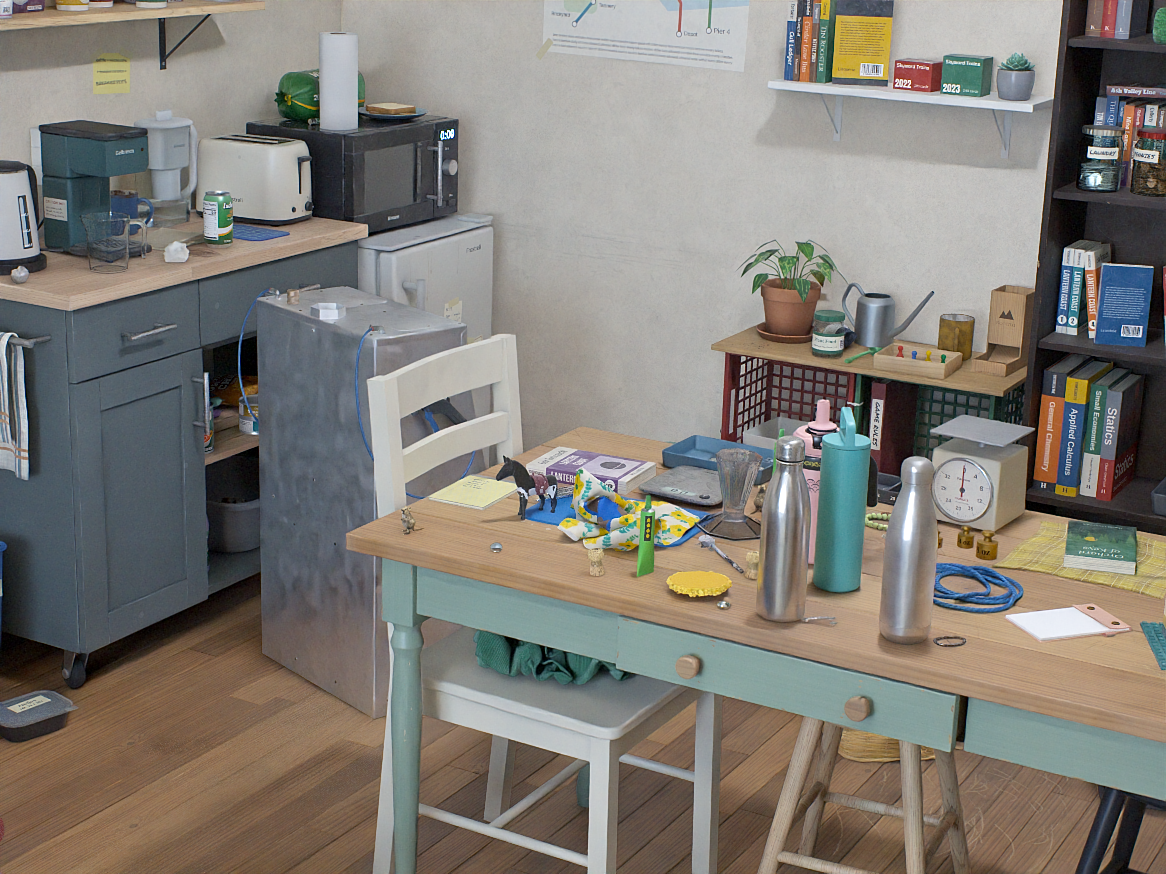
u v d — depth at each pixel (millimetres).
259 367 4339
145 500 4299
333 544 4223
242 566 4695
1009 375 4491
